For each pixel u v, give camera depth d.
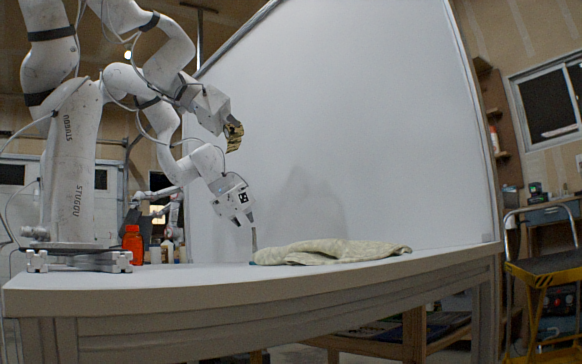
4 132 4.435
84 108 0.638
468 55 0.628
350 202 0.915
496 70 2.361
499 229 0.560
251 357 1.477
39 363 0.215
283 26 1.184
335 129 0.971
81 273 0.494
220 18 3.608
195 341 0.278
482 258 0.526
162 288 0.262
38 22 0.601
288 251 0.602
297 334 0.323
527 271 0.954
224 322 0.291
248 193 1.115
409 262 0.404
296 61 1.121
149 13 0.812
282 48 1.185
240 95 1.401
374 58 0.856
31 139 4.724
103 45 3.869
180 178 1.130
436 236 0.698
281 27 1.193
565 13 1.789
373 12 0.853
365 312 0.370
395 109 0.803
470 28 2.554
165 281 0.311
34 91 0.688
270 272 0.401
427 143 0.728
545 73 2.046
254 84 1.321
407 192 0.769
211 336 0.293
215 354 0.282
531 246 2.106
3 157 4.387
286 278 0.316
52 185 0.602
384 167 0.828
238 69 1.424
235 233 1.382
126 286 0.252
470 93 0.618
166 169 1.141
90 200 0.636
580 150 1.796
